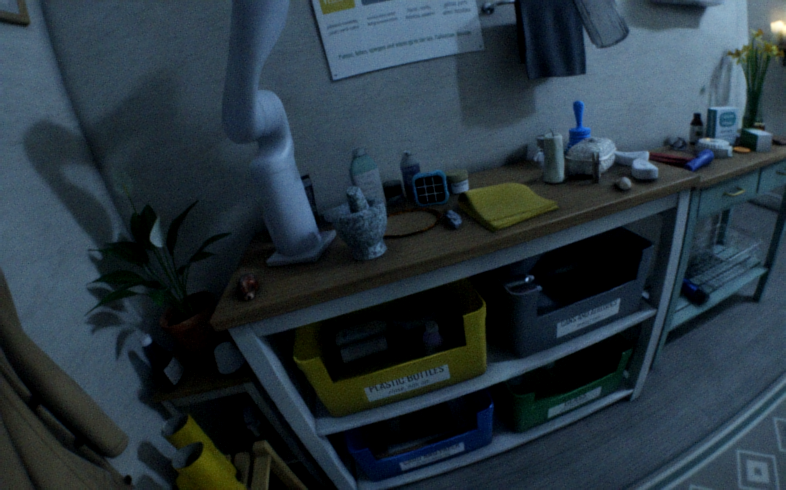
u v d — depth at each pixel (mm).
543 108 899
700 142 844
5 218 434
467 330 689
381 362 885
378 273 553
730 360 934
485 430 886
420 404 742
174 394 694
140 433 645
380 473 884
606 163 692
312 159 854
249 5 413
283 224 635
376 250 602
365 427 1096
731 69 934
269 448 721
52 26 556
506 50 812
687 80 929
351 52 753
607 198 600
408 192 821
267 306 542
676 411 871
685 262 829
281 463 750
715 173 714
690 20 831
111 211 773
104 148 724
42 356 350
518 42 762
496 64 825
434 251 573
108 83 660
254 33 443
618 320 797
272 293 572
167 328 696
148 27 630
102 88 661
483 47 797
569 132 867
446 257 563
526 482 853
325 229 801
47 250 530
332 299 558
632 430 879
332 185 893
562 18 716
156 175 786
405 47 769
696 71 918
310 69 758
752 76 830
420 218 722
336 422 743
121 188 645
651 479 721
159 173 786
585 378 1039
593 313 758
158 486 625
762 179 768
